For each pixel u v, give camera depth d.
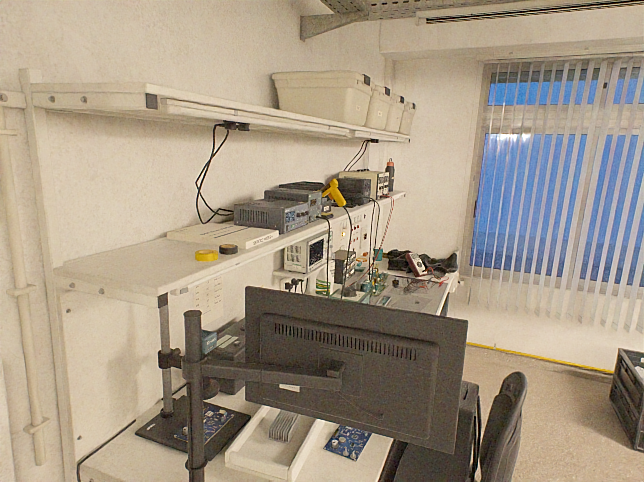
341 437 1.222
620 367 3.128
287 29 1.990
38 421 1.051
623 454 2.686
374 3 1.978
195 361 0.907
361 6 1.943
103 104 0.851
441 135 3.615
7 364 0.989
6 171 0.914
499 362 3.753
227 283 1.655
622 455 2.677
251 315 1.004
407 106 2.709
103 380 1.162
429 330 0.867
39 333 1.048
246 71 1.721
